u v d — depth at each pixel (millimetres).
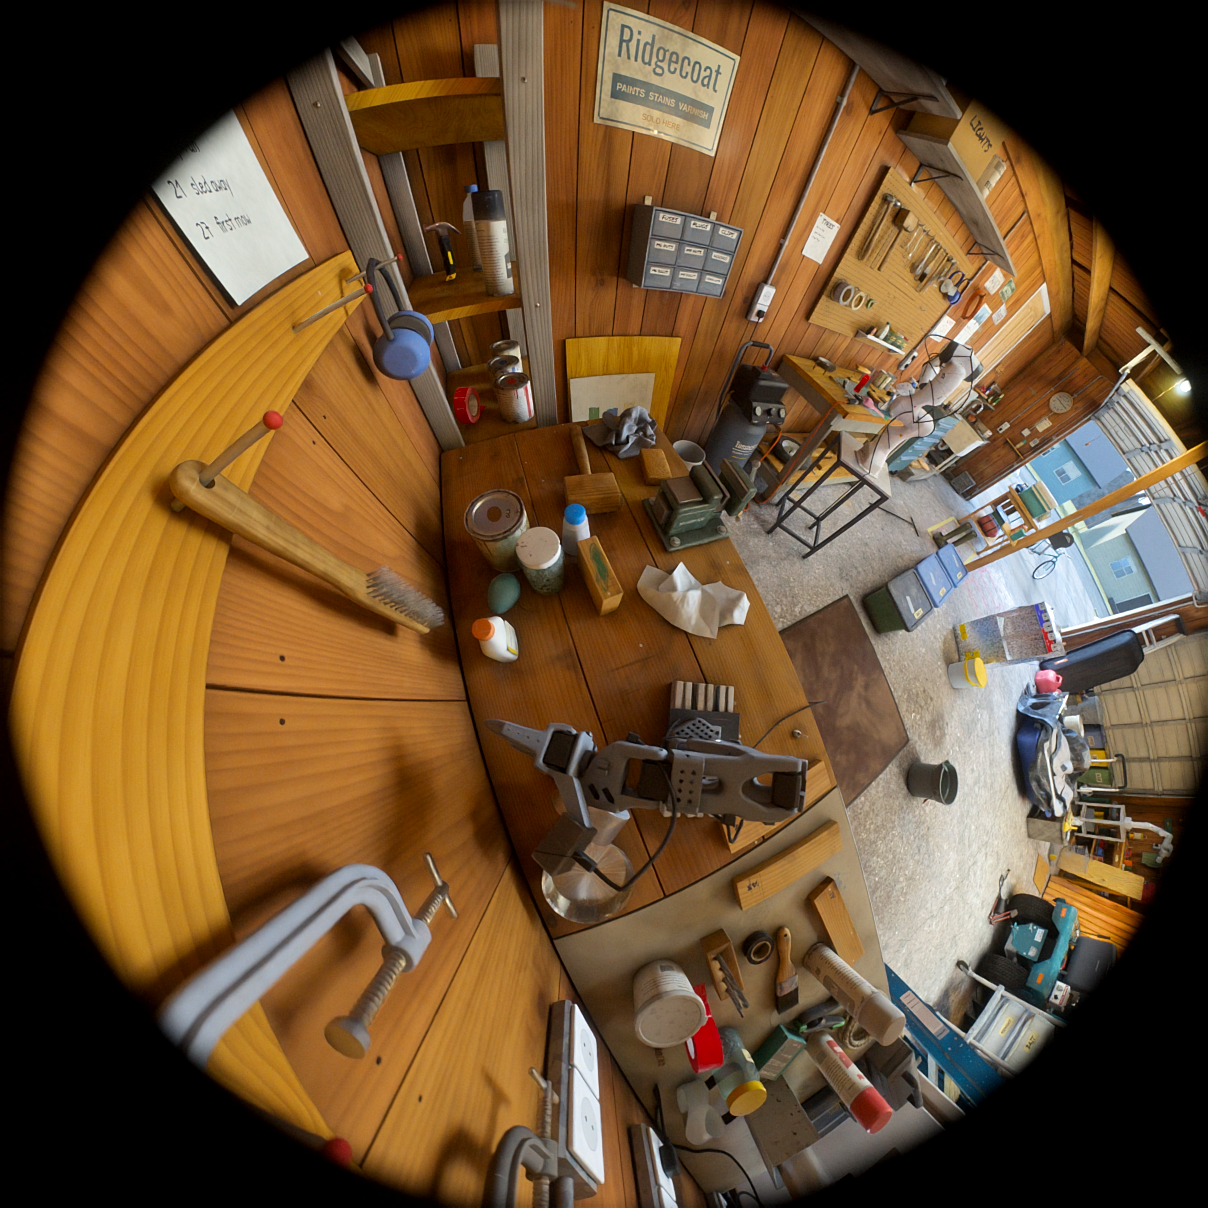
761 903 344
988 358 1279
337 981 60
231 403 83
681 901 344
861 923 317
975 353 1227
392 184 272
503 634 392
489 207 257
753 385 1117
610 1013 252
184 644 59
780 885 343
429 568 437
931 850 1077
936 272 632
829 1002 242
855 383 1298
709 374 1316
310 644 156
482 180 361
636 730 447
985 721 1472
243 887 51
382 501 313
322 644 169
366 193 146
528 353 513
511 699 444
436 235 454
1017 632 1259
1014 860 964
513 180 206
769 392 1152
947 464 2593
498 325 804
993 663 1362
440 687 359
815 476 1805
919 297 820
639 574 549
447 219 425
